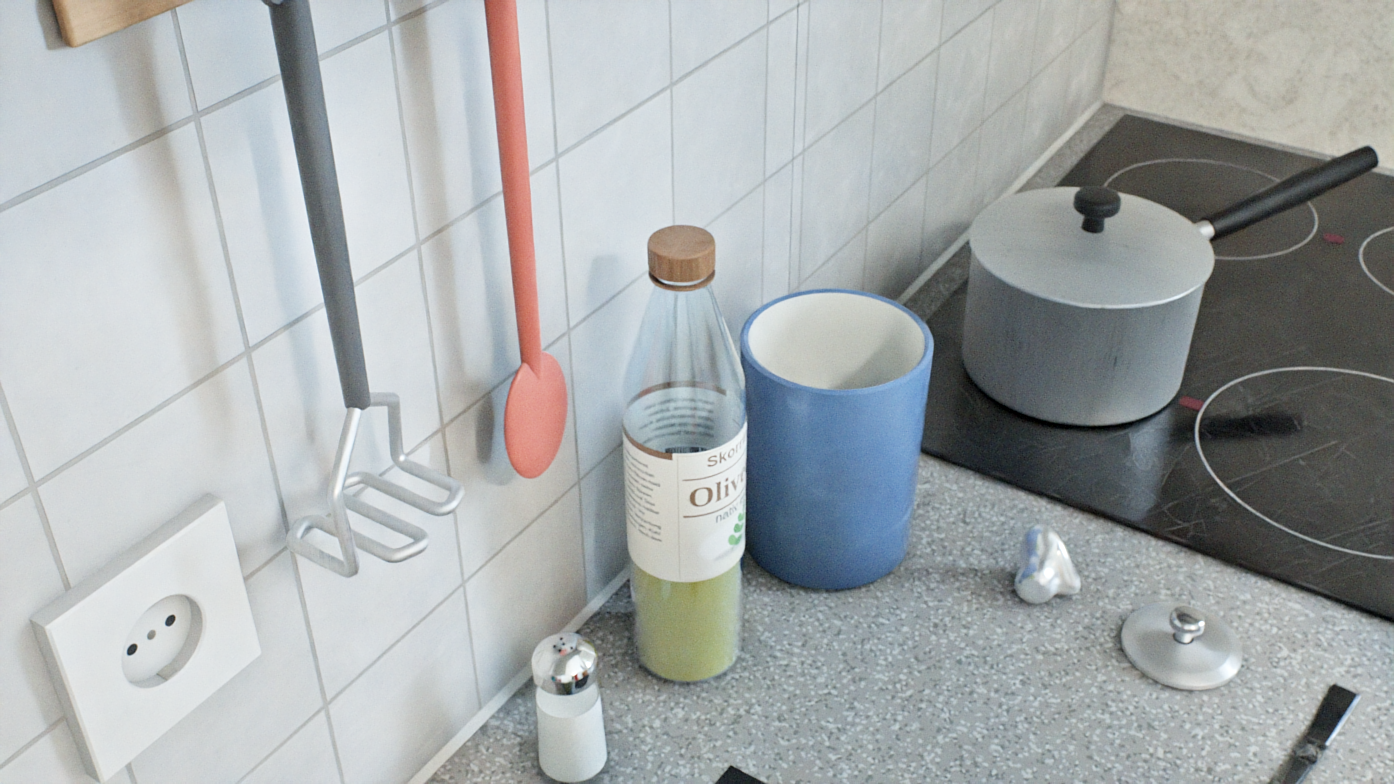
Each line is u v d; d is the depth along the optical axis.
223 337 0.572
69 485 0.531
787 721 0.824
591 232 0.768
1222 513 0.957
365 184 0.612
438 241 0.664
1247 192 1.312
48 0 0.464
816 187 0.982
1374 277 1.193
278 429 0.614
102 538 0.552
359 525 0.680
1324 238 1.243
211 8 0.518
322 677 0.693
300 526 0.612
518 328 0.691
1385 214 1.277
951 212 1.216
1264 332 1.129
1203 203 1.296
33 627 0.536
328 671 0.695
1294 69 1.365
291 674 0.673
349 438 0.579
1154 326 0.988
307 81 0.503
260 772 0.676
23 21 0.459
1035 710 0.830
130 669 0.583
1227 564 0.926
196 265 0.549
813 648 0.870
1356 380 1.076
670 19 0.768
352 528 0.677
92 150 0.495
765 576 0.921
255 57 0.542
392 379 0.667
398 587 0.722
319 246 0.540
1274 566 0.915
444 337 0.690
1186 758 0.801
